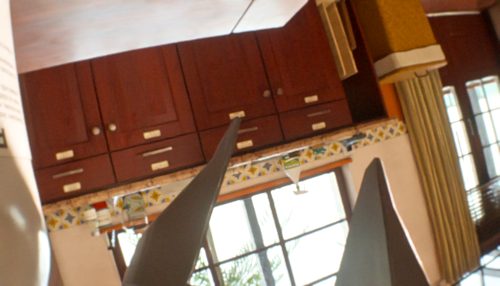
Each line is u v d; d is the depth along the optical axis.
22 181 0.118
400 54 2.155
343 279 0.177
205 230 0.132
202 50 1.851
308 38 2.045
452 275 2.684
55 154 1.579
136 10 0.316
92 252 2.024
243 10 0.384
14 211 0.108
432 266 2.725
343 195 2.677
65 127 1.608
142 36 0.378
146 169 1.697
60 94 1.617
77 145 1.614
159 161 1.720
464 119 3.328
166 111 1.760
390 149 2.722
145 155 1.664
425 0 2.920
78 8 0.279
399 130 2.766
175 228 0.129
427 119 2.724
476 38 3.556
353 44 2.181
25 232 0.111
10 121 0.118
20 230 0.108
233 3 0.360
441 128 2.780
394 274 0.138
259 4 0.378
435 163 2.730
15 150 0.117
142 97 1.733
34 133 1.566
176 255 0.123
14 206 0.109
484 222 3.004
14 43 0.296
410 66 2.151
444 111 2.778
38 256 0.116
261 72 1.931
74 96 1.639
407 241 0.150
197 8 0.349
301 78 1.998
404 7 2.229
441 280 2.739
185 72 1.810
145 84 1.745
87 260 2.009
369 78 2.224
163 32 0.384
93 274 2.008
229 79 1.875
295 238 2.561
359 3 2.366
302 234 2.580
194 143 1.780
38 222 0.122
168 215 0.132
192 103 1.801
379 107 2.202
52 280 1.714
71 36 0.324
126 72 1.723
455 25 3.470
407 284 0.137
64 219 1.996
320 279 2.580
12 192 0.110
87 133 1.642
